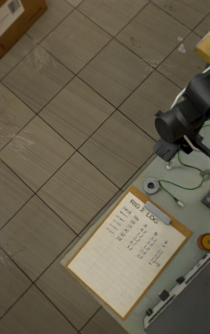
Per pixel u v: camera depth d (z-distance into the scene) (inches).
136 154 73.21
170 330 30.66
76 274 37.75
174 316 30.91
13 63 81.64
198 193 38.80
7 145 76.60
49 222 71.43
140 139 73.94
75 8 83.83
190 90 24.82
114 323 65.48
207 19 79.51
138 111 75.56
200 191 38.83
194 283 31.43
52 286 68.24
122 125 75.13
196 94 24.53
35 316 67.16
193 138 30.09
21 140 76.57
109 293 36.93
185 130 26.48
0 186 74.42
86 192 72.24
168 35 79.46
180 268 37.03
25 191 73.58
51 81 79.46
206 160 39.63
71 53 80.79
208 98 24.01
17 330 66.85
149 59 78.44
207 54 41.20
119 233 38.38
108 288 37.07
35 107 78.23
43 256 69.85
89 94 77.71
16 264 70.05
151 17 81.07
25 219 72.08
